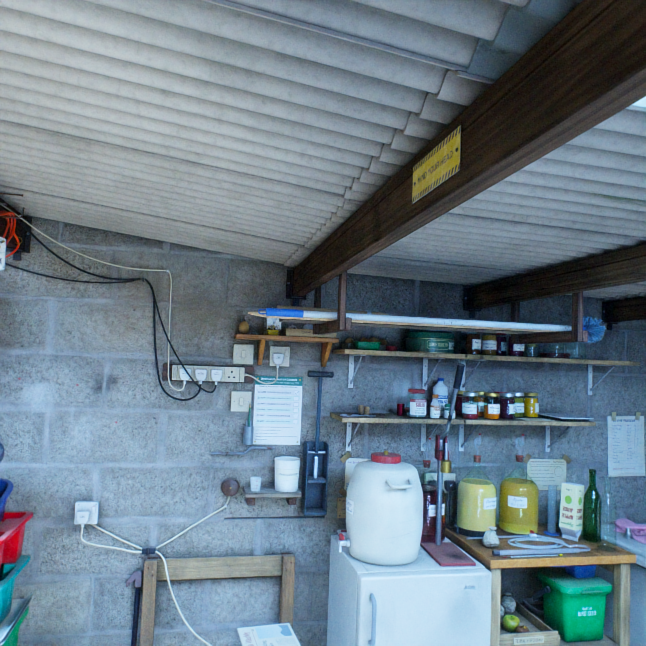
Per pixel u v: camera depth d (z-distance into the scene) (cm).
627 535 252.3
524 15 68.7
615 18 54.5
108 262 237.6
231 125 113.6
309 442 250.4
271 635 206.8
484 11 69.1
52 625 226.1
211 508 241.0
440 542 232.9
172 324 241.6
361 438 256.1
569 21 62.1
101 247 237.1
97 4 80.2
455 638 203.8
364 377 257.9
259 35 79.1
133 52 89.6
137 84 102.7
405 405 261.3
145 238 241.1
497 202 141.1
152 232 224.7
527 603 256.8
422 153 103.6
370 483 212.4
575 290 192.5
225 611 240.2
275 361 244.4
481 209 148.1
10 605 204.5
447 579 204.3
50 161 154.8
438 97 85.6
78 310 234.2
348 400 255.8
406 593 200.9
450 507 263.3
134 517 234.5
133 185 166.0
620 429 283.6
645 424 287.0
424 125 98.7
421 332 243.4
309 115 102.5
